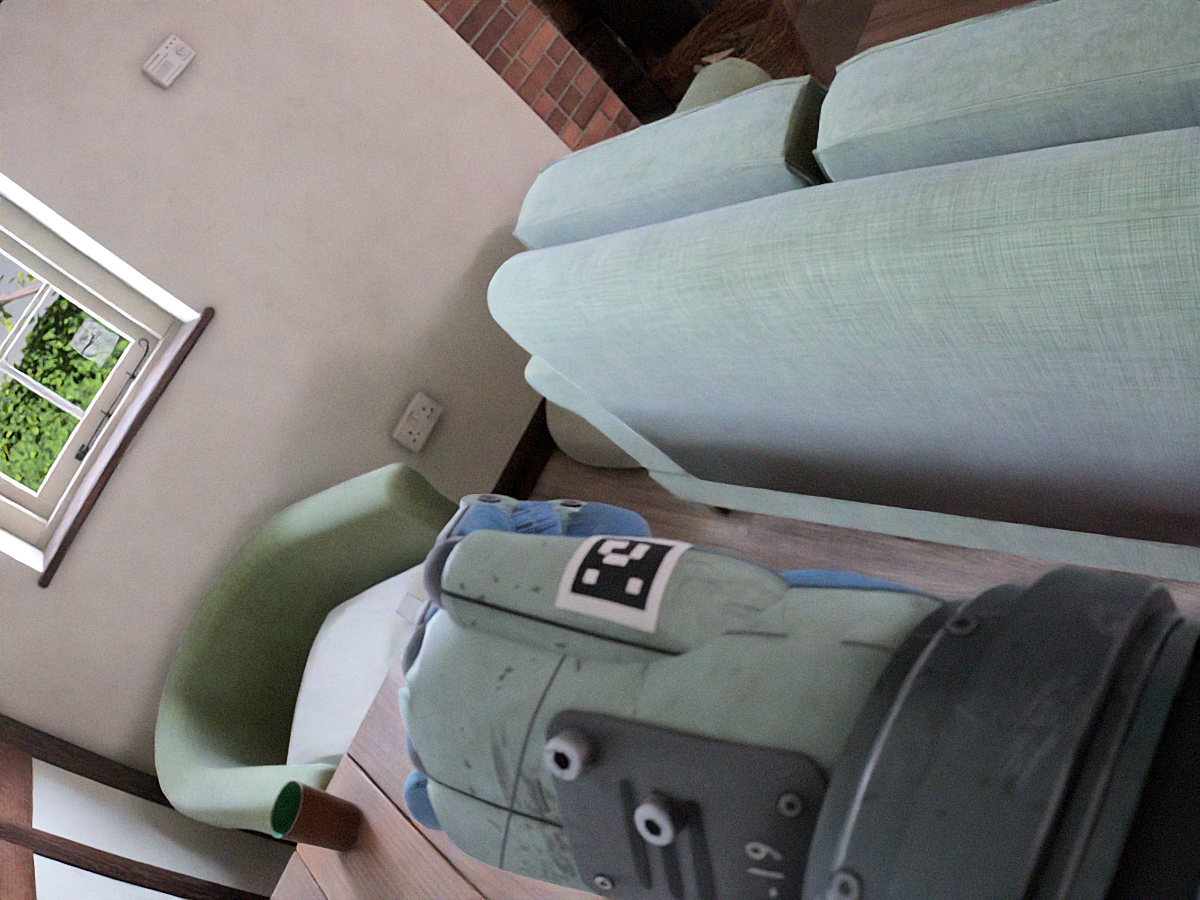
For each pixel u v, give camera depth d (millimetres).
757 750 85
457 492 2204
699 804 88
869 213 662
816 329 782
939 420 839
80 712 1578
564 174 1121
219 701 1572
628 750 95
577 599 103
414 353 2091
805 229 713
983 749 61
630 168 984
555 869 111
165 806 1564
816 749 83
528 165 2282
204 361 1738
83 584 1583
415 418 2066
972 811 58
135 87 1572
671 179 908
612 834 99
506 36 2200
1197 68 454
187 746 1395
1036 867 53
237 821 1159
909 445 934
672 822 88
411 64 2013
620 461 1973
